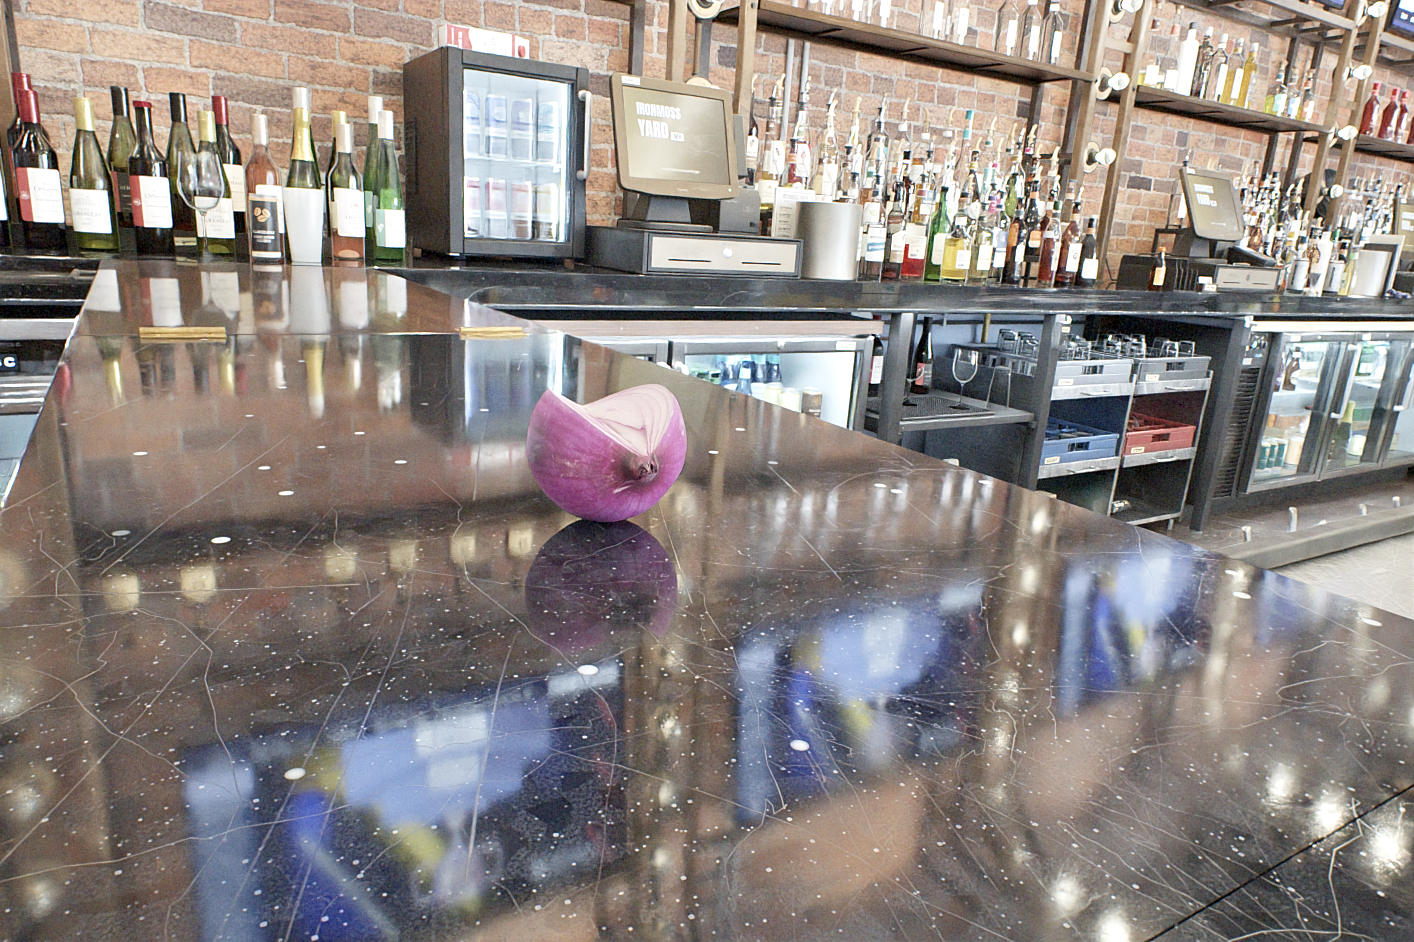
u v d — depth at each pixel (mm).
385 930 170
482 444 528
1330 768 246
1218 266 3633
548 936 171
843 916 181
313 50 2450
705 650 291
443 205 2318
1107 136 4180
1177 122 4415
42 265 1631
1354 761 251
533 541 377
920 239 2959
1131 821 218
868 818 212
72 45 2187
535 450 381
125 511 381
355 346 854
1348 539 480
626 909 179
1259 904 193
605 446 369
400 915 174
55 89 2192
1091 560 399
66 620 283
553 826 202
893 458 559
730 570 360
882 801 219
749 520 423
